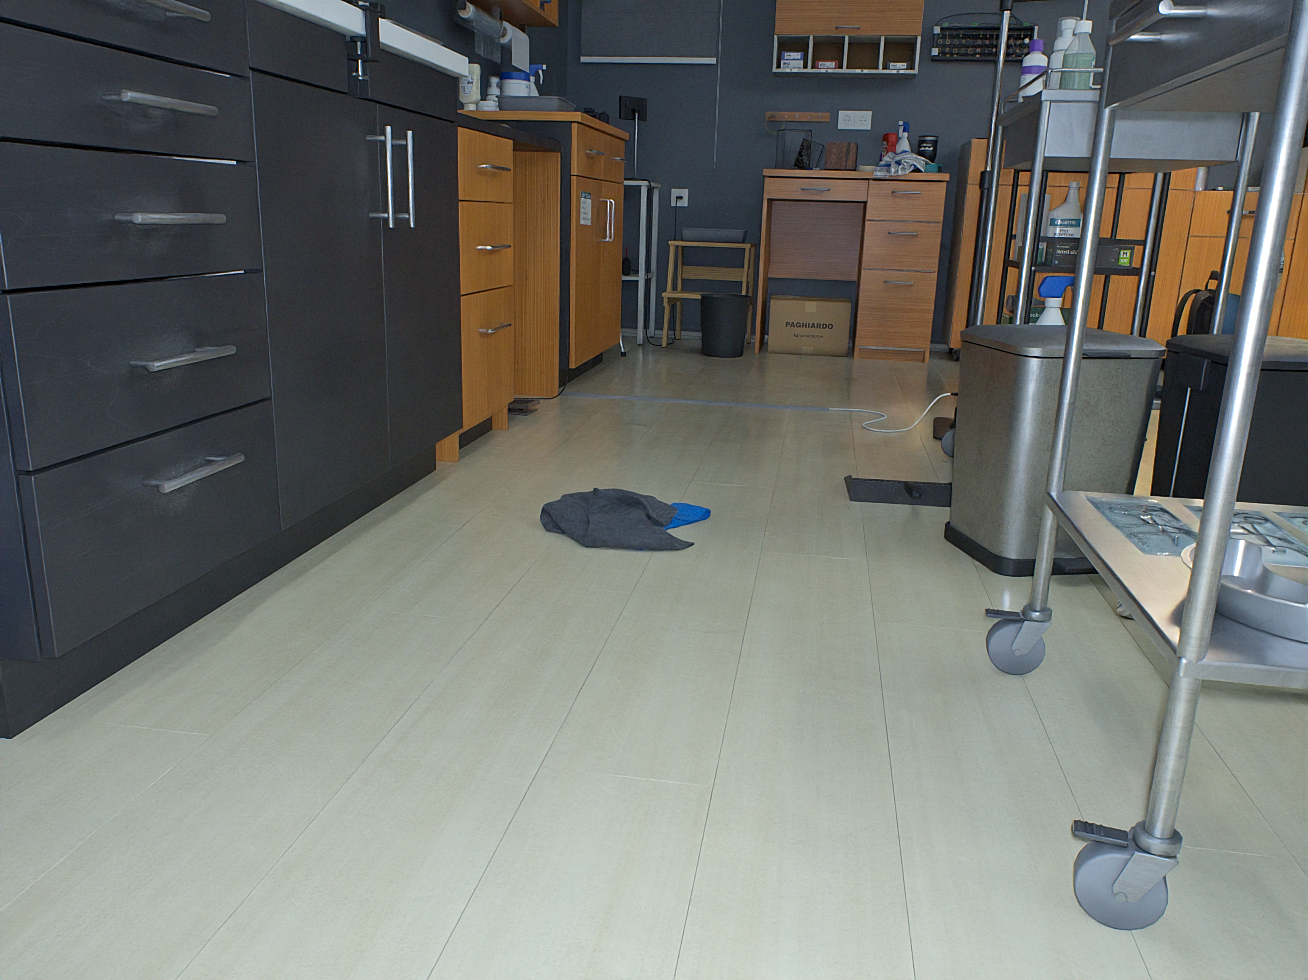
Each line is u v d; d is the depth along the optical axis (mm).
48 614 1094
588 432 2844
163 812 1015
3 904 876
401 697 1270
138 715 1204
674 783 1097
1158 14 879
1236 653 832
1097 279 4379
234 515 1430
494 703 1262
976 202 4379
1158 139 1961
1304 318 4286
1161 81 990
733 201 4920
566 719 1228
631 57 4800
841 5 4455
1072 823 1047
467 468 2405
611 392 3495
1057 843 1013
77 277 1096
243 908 881
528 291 3295
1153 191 2444
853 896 923
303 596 1587
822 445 2776
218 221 1269
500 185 2573
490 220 2516
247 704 1239
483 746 1160
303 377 1594
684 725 1223
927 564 1832
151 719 1196
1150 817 865
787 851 986
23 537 1072
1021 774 1138
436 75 2032
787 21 4506
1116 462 1754
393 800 1049
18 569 1081
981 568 1820
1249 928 897
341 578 1669
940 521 2100
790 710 1269
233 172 1367
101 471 1155
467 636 1458
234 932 852
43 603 1091
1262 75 901
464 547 1842
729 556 1840
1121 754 1189
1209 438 1699
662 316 5118
